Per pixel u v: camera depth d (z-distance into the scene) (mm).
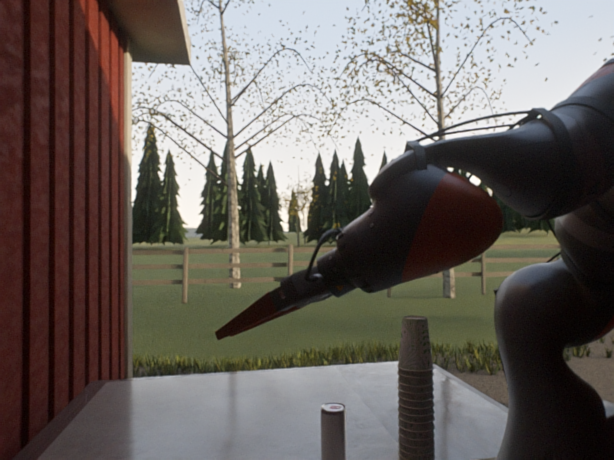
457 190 534
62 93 1644
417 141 600
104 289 2194
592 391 856
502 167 585
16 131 1280
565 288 839
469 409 1345
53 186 1566
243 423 1256
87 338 1943
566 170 549
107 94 2275
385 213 561
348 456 1055
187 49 2900
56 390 1566
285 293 580
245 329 695
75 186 1779
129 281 2668
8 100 1235
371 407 1373
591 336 852
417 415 952
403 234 545
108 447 1119
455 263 555
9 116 1240
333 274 602
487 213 526
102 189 2171
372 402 1415
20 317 1296
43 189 1465
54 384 1551
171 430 1215
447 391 1508
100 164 2159
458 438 1150
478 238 527
